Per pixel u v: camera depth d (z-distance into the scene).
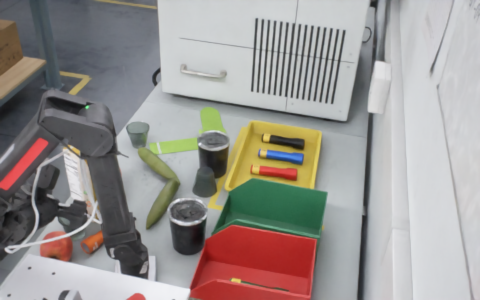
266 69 1.575
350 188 1.389
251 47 1.545
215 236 1.106
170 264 1.142
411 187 0.794
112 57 3.750
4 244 0.936
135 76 3.533
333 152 1.521
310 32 1.476
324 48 1.495
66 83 3.407
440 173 0.616
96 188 0.918
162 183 1.367
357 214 1.306
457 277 0.476
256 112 1.683
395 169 0.862
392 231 0.743
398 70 1.165
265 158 1.473
